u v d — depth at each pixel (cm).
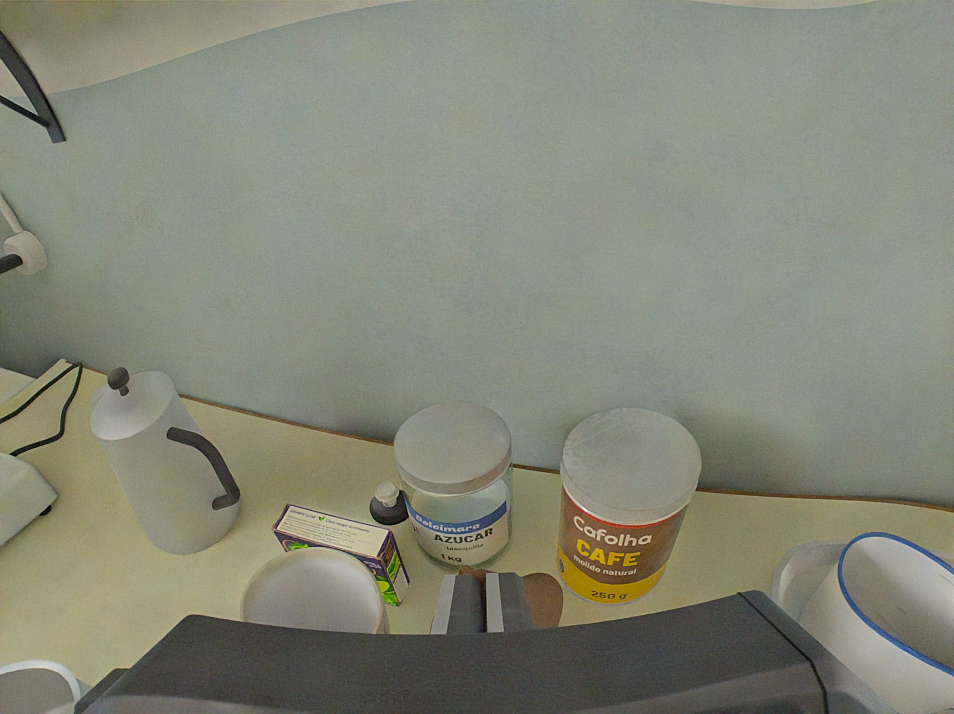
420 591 39.0
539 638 6.7
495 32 30.1
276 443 53.8
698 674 5.0
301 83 35.6
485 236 38.8
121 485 38.2
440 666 6.0
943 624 26.5
